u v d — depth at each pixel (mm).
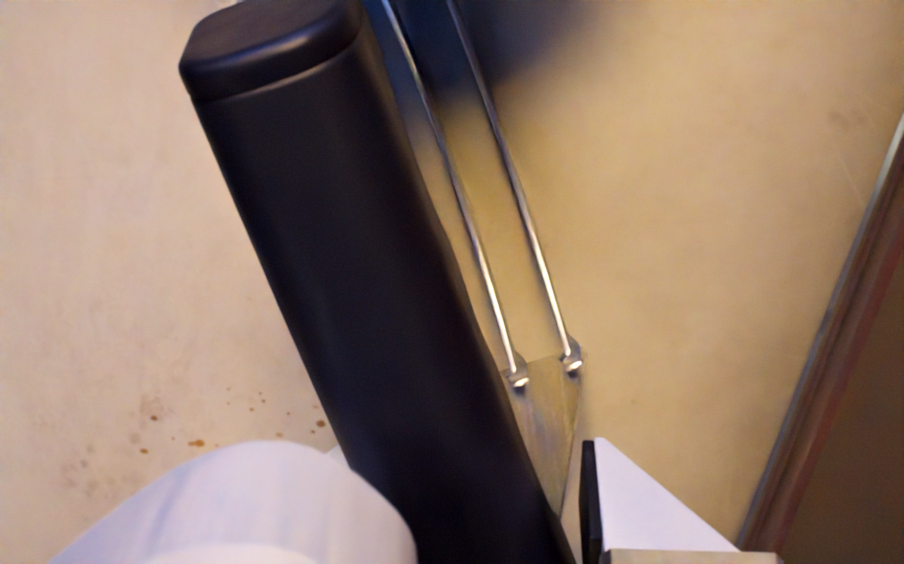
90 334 359
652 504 256
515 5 328
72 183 344
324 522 138
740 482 379
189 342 361
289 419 370
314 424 370
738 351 364
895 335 360
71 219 347
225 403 368
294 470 142
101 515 380
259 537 134
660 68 335
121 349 361
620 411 370
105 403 367
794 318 361
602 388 368
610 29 331
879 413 368
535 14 329
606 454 268
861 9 330
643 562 240
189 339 360
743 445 375
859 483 377
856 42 333
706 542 248
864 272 347
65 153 341
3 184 343
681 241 352
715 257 354
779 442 349
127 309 357
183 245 350
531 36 331
